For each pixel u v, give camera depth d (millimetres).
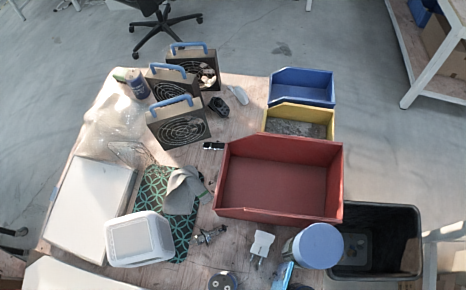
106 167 598
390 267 912
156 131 556
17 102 1905
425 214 1221
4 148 1694
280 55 1813
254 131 639
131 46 2017
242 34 1948
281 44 1865
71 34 2240
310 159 550
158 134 591
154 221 450
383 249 1001
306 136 600
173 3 2250
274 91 681
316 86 669
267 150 549
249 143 534
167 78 570
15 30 2529
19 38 2410
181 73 548
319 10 2037
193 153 627
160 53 1935
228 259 512
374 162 1392
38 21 2509
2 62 2246
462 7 880
